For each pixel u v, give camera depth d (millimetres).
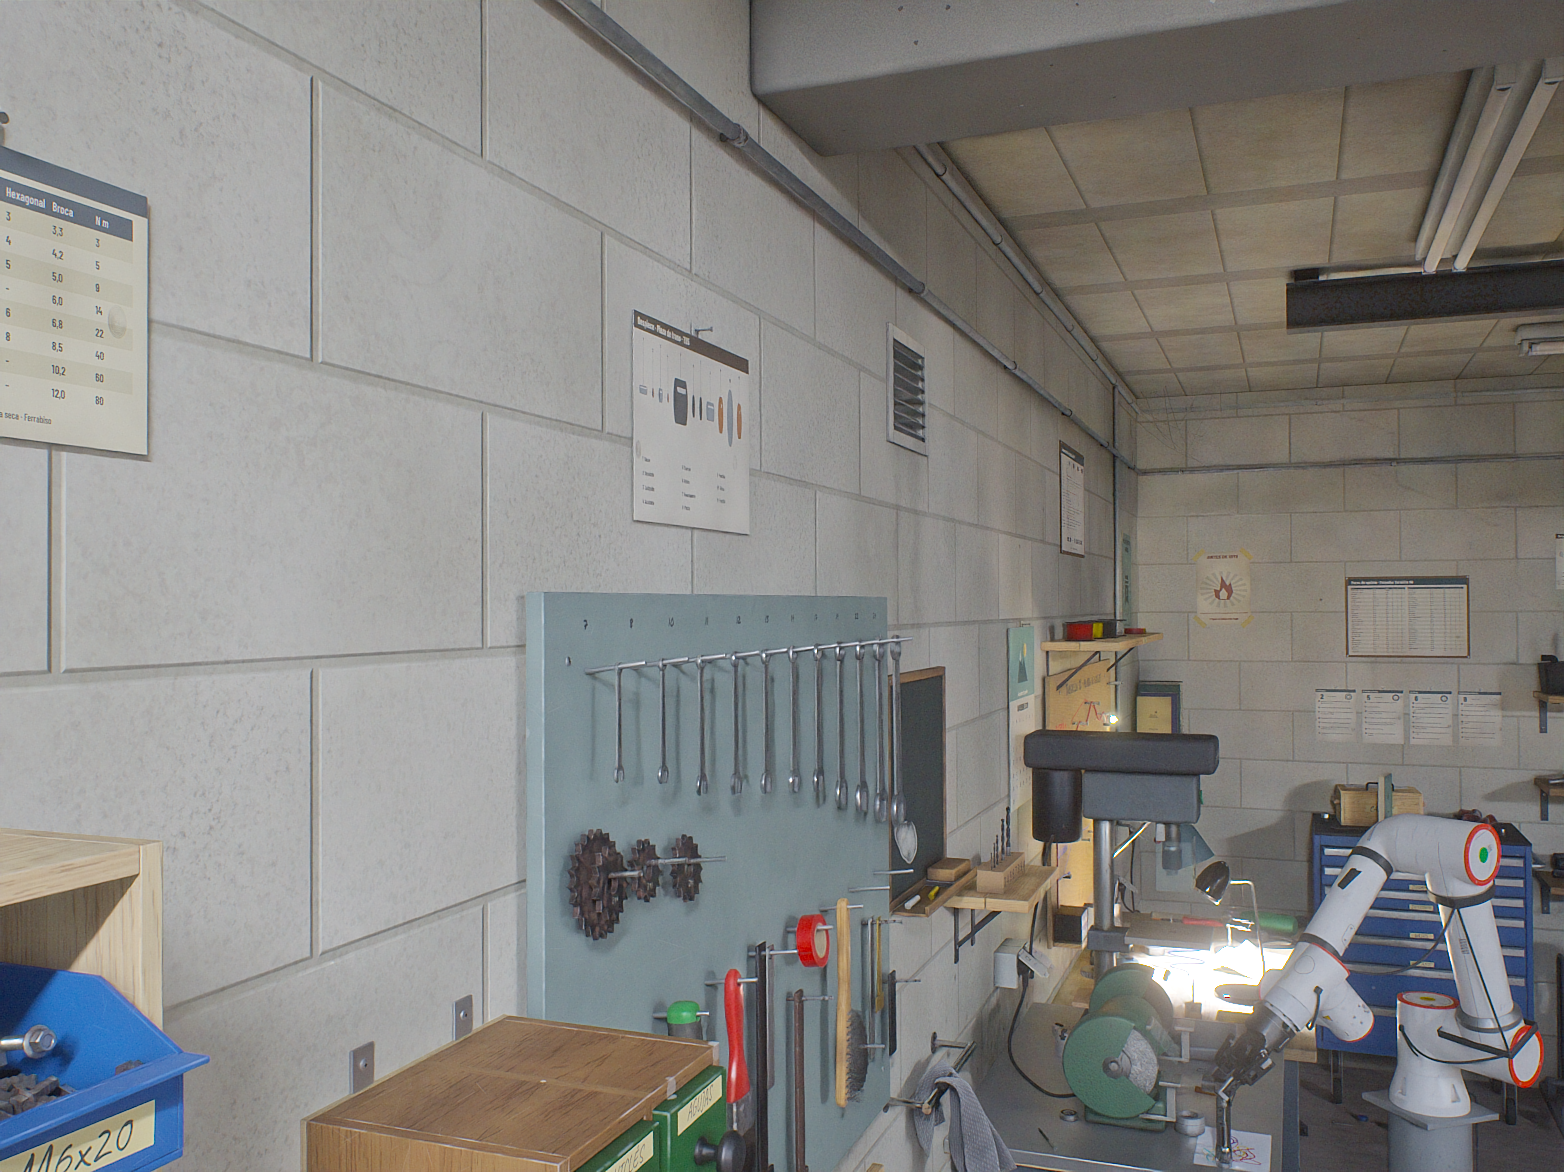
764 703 1466
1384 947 4727
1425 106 2294
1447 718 5104
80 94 719
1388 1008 4709
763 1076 1495
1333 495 5267
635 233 1327
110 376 730
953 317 2464
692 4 1459
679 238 1422
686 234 1439
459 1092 917
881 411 2114
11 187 674
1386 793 4816
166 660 770
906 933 2219
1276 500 5345
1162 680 5440
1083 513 4102
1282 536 5335
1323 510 5280
